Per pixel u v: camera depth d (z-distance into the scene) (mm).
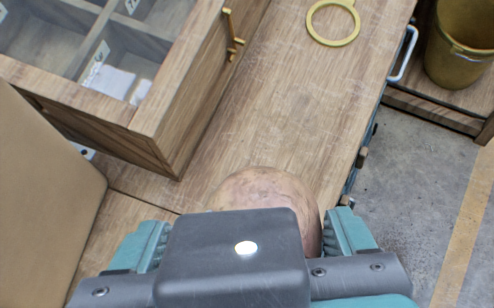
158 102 456
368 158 1484
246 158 574
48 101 458
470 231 1446
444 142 1515
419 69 1468
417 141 1510
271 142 582
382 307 111
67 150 453
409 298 117
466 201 1470
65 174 461
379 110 1528
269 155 577
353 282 122
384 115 1525
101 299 117
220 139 578
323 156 582
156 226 169
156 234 164
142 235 162
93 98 453
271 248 96
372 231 1425
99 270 529
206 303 87
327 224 181
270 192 176
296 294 89
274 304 89
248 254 94
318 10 634
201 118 548
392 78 725
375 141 1500
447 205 1462
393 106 1535
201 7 486
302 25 626
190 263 91
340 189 573
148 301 116
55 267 484
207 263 91
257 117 589
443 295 1391
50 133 421
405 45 1486
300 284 88
